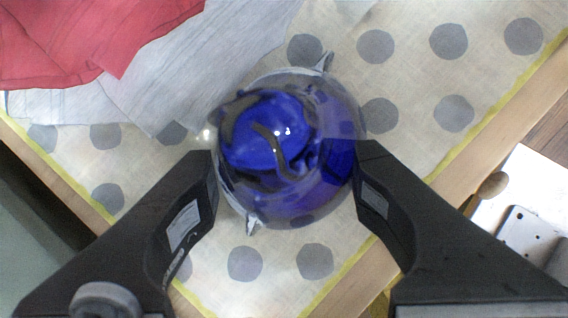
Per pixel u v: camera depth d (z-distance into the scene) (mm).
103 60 238
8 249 240
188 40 239
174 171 161
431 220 126
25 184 318
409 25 244
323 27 249
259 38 241
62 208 330
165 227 141
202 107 246
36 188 326
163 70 240
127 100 245
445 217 127
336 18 249
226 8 238
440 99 240
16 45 256
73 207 259
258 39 241
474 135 237
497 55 238
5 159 327
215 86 245
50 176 262
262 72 251
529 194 599
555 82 235
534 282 105
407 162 240
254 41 241
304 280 242
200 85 242
